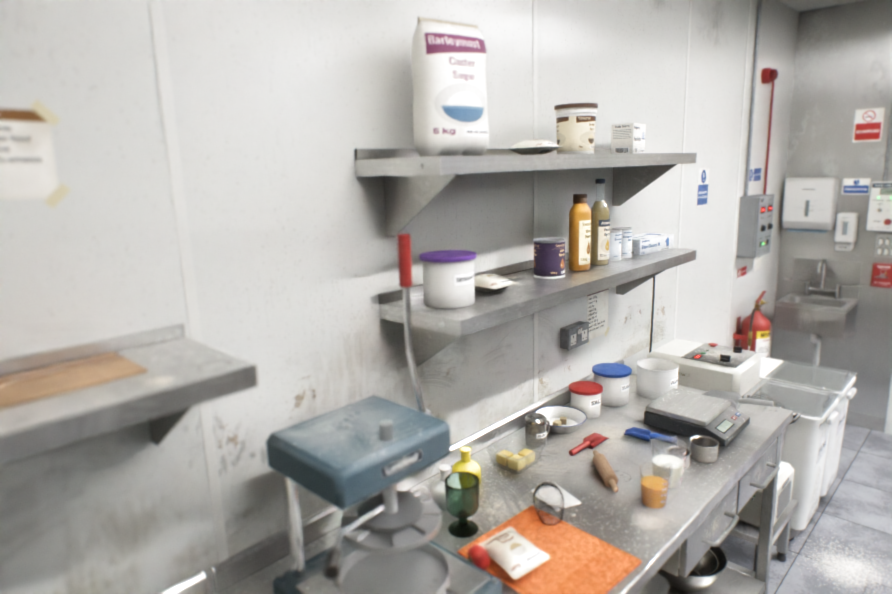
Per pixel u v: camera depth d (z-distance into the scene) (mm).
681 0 2698
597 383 2267
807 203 3974
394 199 1564
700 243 3199
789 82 3966
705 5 2886
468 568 1337
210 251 1269
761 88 3592
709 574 2251
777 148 3951
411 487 1777
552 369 2293
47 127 1033
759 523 2490
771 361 3433
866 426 4070
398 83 1581
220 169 1263
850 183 3899
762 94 3617
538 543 1489
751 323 3649
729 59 3182
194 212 1234
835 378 3258
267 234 1359
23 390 941
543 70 2026
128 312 1165
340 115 1462
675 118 2799
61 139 1051
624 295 2645
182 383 961
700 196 3120
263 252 1358
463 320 1426
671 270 2972
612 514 1609
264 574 1414
